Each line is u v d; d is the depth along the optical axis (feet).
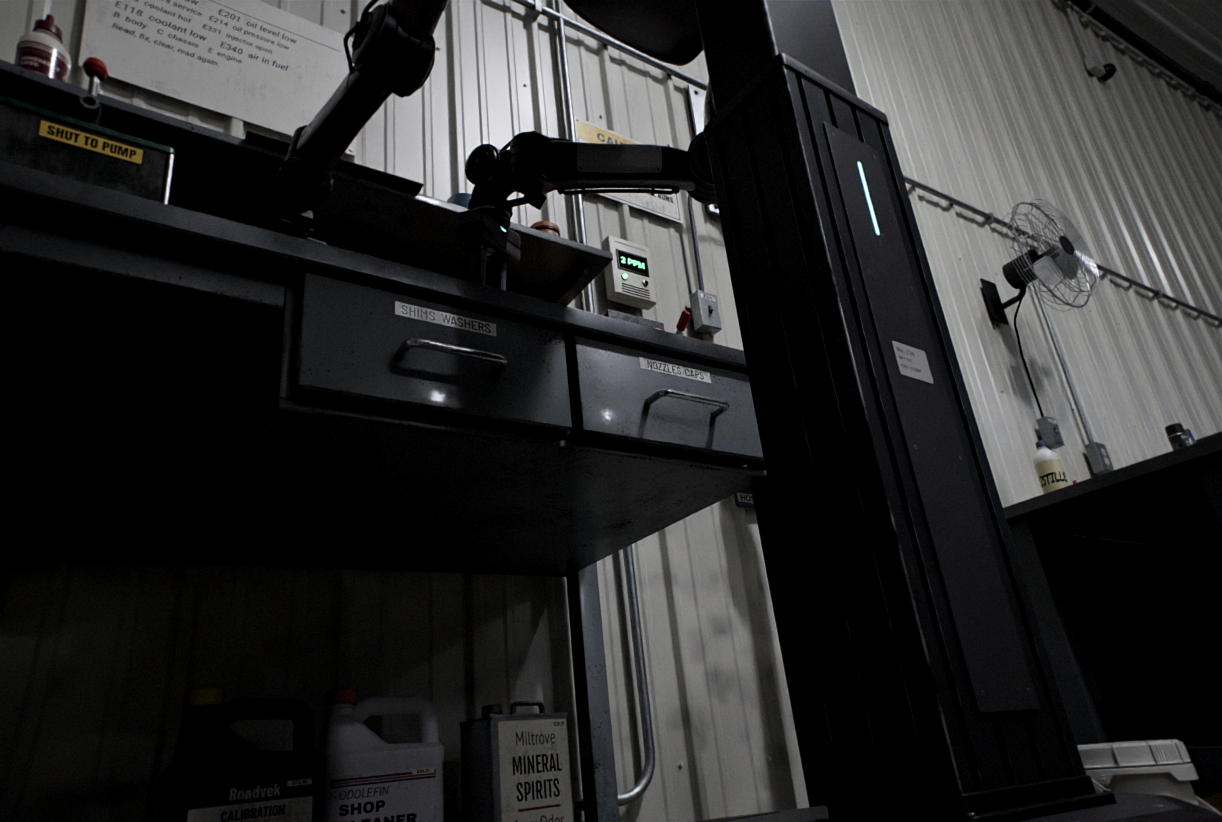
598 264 6.166
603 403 3.553
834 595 2.040
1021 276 10.170
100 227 2.708
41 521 4.027
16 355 3.364
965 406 2.364
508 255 4.212
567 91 7.735
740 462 4.111
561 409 3.411
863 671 1.960
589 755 5.095
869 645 1.938
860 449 2.042
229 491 3.506
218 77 5.764
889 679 1.882
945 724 1.762
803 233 2.342
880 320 2.250
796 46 2.722
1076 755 2.010
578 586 5.481
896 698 1.860
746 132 2.610
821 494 2.132
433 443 3.248
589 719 5.153
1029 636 2.110
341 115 3.883
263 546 4.249
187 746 3.513
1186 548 11.296
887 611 1.912
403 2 3.486
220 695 3.695
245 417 3.405
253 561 4.479
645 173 4.084
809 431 2.207
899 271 2.427
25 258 2.594
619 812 5.025
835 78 2.810
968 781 1.734
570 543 4.836
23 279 2.922
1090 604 9.387
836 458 2.098
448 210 5.432
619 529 4.670
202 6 5.921
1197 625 10.580
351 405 3.076
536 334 3.494
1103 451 10.857
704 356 3.990
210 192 5.065
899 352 2.243
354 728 4.070
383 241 5.664
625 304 7.128
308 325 2.925
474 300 3.332
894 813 1.813
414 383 3.070
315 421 2.955
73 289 2.997
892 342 2.242
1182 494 8.575
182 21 5.782
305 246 2.997
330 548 4.407
